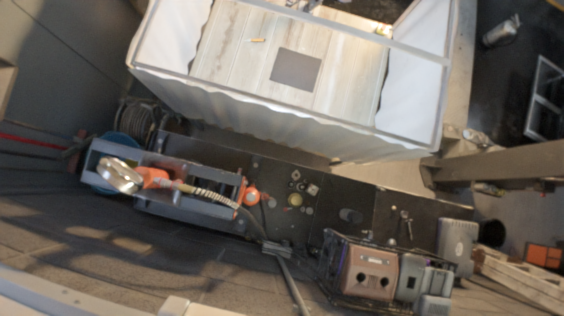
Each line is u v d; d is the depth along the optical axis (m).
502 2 3.236
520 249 2.846
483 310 1.191
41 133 1.419
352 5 3.055
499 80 3.081
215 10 2.118
